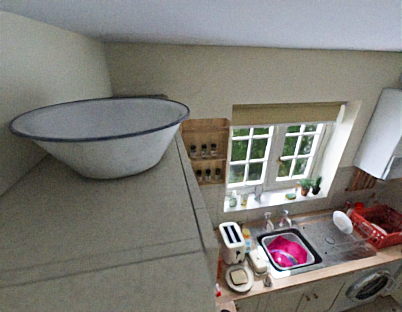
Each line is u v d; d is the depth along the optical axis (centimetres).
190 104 126.6
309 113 166.3
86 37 76.9
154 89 117.7
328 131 186.3
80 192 31.5
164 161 41.5
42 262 20.8
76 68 64.5
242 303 142.1
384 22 38.6
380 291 187.7
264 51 122.1
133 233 24.4
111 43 102.9
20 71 37.7
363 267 149.5
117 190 32.2
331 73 139.1
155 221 26.3
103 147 27.7
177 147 49.7
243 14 34.2
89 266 20.5
